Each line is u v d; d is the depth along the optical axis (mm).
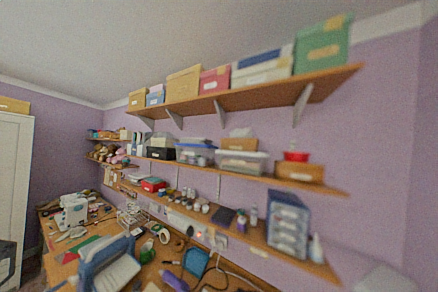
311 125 565
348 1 420
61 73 1040
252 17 493
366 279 341
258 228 559
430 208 364
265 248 442
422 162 390
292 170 438
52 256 699
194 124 933
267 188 649
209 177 841
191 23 537
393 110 445
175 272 667
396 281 345
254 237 496
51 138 1460
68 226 1040
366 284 327
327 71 361
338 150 515
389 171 443
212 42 622
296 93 488
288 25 512
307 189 386
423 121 396
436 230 348
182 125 1000
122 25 572
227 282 638
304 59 413
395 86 445
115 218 1265
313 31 401
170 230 994
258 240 480
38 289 1091
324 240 524
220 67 567
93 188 1874
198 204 687
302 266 384
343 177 503
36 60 891
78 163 1696
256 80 487
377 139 461
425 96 396
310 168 416
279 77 445
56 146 1501
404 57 438
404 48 438
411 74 428
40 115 1375
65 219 1036
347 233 490
